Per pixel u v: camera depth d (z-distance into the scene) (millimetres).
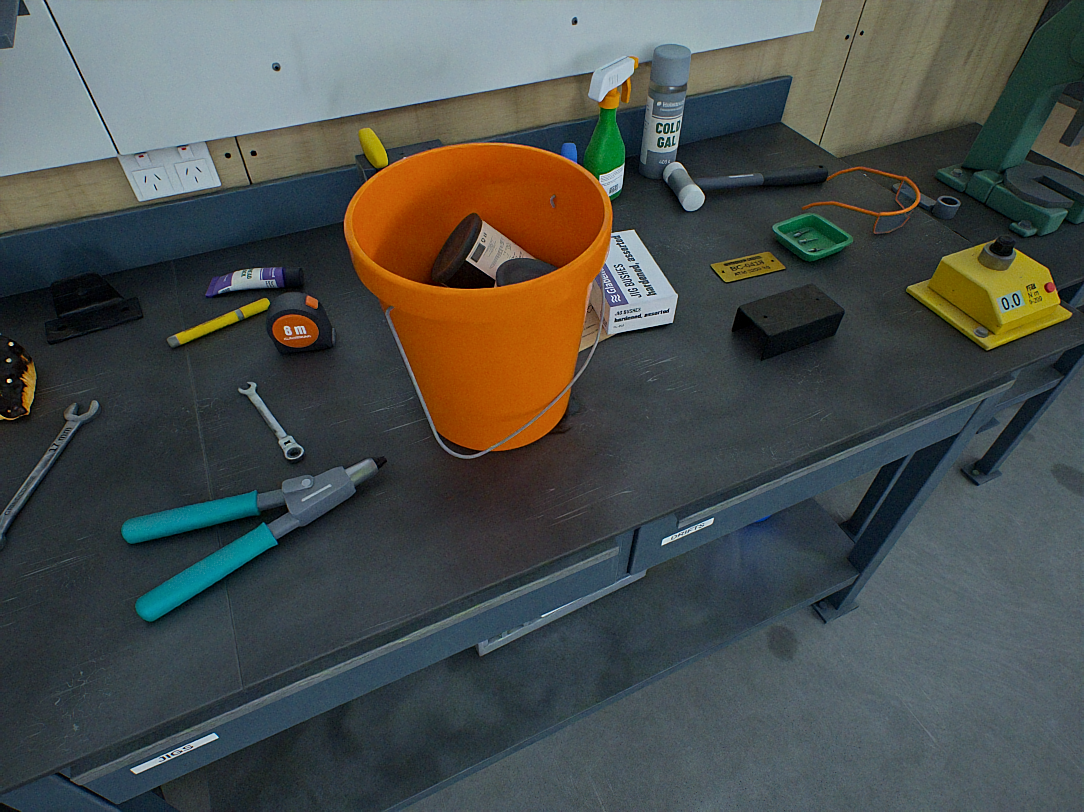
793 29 1263
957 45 1528
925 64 1525
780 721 1487
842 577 1521
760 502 992
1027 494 1911
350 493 758
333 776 1236
